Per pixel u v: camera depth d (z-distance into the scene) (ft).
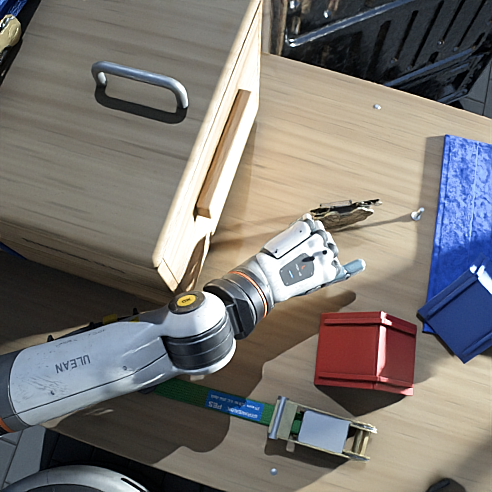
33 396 1.526
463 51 4.257
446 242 2.274
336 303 2.213
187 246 1.750
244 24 1.620
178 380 2.117
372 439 2.065
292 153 2.397
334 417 1.985
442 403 2.103
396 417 2.088
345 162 2.387
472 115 2.462
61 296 2.214
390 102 2.475
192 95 1.544
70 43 1.596
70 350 1.575
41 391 1.529
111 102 1.538
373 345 1.969
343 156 2.395
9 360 1.574
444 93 5.014
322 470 2.033
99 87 1.552
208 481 2.020
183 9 1.631
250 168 2.376
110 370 1.558
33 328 2.176
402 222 2.311
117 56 1.582
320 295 2.222
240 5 1.636
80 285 2.227
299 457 2.046
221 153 1.713
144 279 1.666
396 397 2.109
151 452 2.048
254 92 2.136
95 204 1.451
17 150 1.495
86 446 4.388
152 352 1.602
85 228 1.432
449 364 2.145
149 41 1.597
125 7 1.634
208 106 1.535
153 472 4.338
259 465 2.037
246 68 1.807
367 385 1.937
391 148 2.409
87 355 1.562
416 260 2.265
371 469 2.033
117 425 2.074
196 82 1.557
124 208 1.448
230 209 2.323
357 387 1.965
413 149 2.408
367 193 2.347
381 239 2.290
